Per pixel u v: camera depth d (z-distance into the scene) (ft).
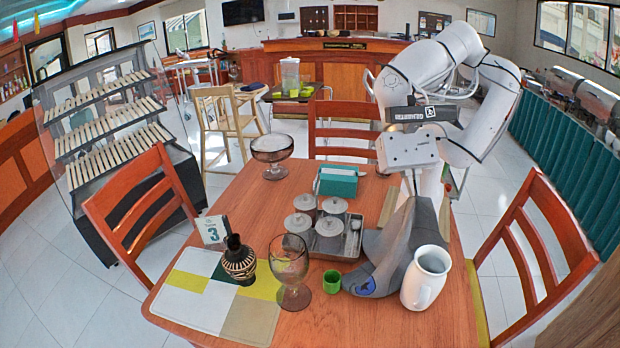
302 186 2.818
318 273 1.881
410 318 1.509
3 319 2.486
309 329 1.505
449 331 1.379
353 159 8.207
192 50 17.156
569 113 5.752
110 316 3.649
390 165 1.479
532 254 4.441
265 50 9.676
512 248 2.243
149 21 16.027
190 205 3.389
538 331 2.960
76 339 3.013
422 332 1.410
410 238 1.873
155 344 3.365
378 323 1.508
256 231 2.273
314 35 9.318
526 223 2.089
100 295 4.004
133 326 3.577
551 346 2.220
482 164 7.753
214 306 1.636
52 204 6.693
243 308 1.633
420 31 13.200
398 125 1.521
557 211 1.659
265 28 15.294
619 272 1.352
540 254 1.772
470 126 1.465
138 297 4.123
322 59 9.536
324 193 2.656
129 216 2.430
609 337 1.024
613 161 3.407
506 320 3.364
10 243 4.725
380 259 1.787
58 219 5.989
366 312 1.585
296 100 5.108
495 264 4.440
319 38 8.868
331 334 1.469
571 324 1.999
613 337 0.952
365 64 9.262
